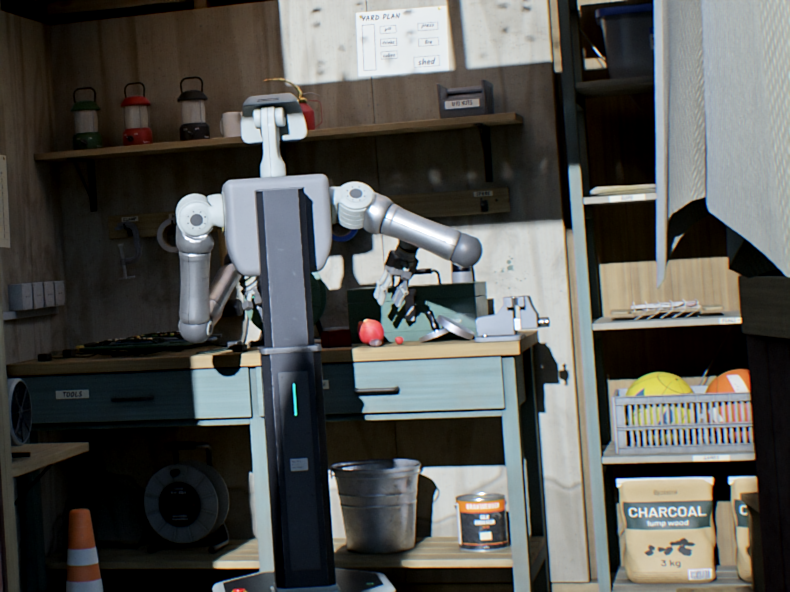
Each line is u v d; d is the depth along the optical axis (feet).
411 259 17.041
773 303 10.515
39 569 18.350
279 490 15.507
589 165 18.639
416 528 18.914
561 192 18.512
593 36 18.641
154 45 19.917
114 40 20.071
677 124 4.778
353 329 18.105
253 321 18.742
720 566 17.873
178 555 18.457
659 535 17.154
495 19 18.708
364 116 19.144
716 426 16.869
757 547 14.839
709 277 18.243
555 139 18.496
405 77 19.007
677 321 16.799
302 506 15.492
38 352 19.260
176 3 20.038
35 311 19.099
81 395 18.101
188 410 17.736
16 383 16.336
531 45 18.586
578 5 18.694
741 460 18.123
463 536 17.623
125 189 20.008
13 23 19.245
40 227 19.584
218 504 18.905
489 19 18.728
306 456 15.505
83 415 18.093
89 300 20.132
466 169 18.788
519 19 18.628
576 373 18.658
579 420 18.627
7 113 18.894
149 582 19.865
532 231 18.561
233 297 19.590
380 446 19.048
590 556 18.591
